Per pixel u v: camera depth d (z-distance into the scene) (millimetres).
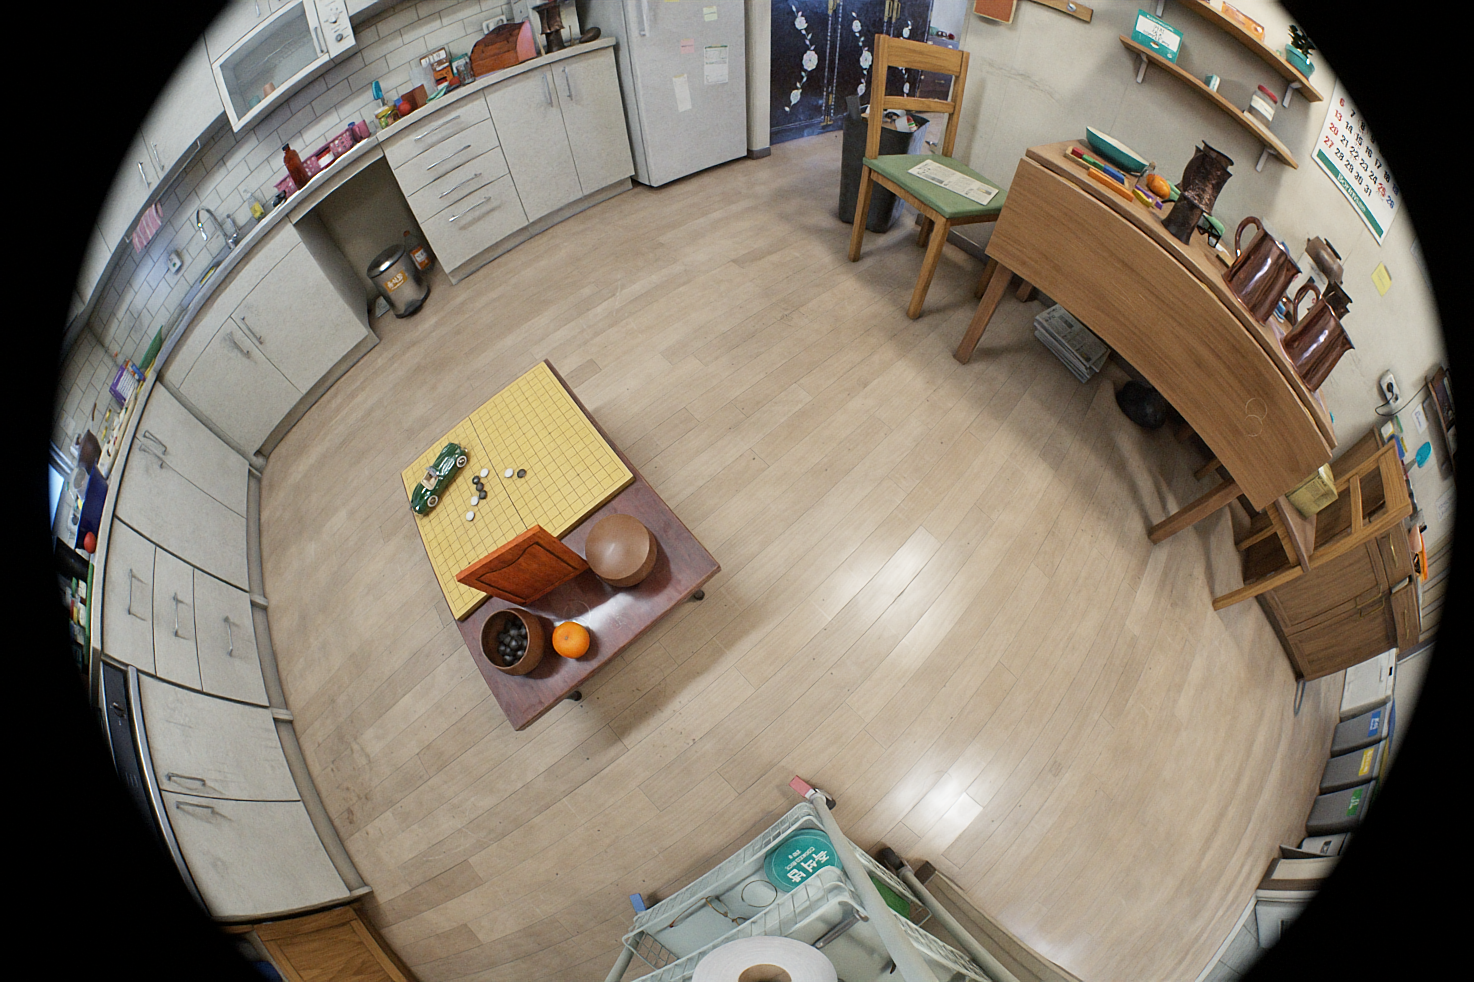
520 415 840
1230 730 585
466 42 940
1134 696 731
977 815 653
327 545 944
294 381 1076
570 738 759
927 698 798
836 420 1137
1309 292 342
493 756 719
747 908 494
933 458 1080
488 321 1385
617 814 681
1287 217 341
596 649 635
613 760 741
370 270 1204
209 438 718
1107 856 515
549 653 628
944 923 343
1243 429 498
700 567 704
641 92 1314
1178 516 821
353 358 1329
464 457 773
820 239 1568
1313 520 471
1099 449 1094
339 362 1276
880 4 1507
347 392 1264
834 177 1892
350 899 346
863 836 657
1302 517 482
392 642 825
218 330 628
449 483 762
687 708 802
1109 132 741
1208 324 483
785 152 2073
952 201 976
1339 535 365
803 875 502
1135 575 893
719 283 1422
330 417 1205
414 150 937
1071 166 590
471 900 507
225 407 789
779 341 1278
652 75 1271
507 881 559
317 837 397
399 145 874
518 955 439
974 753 728
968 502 1018
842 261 1492
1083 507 1001
